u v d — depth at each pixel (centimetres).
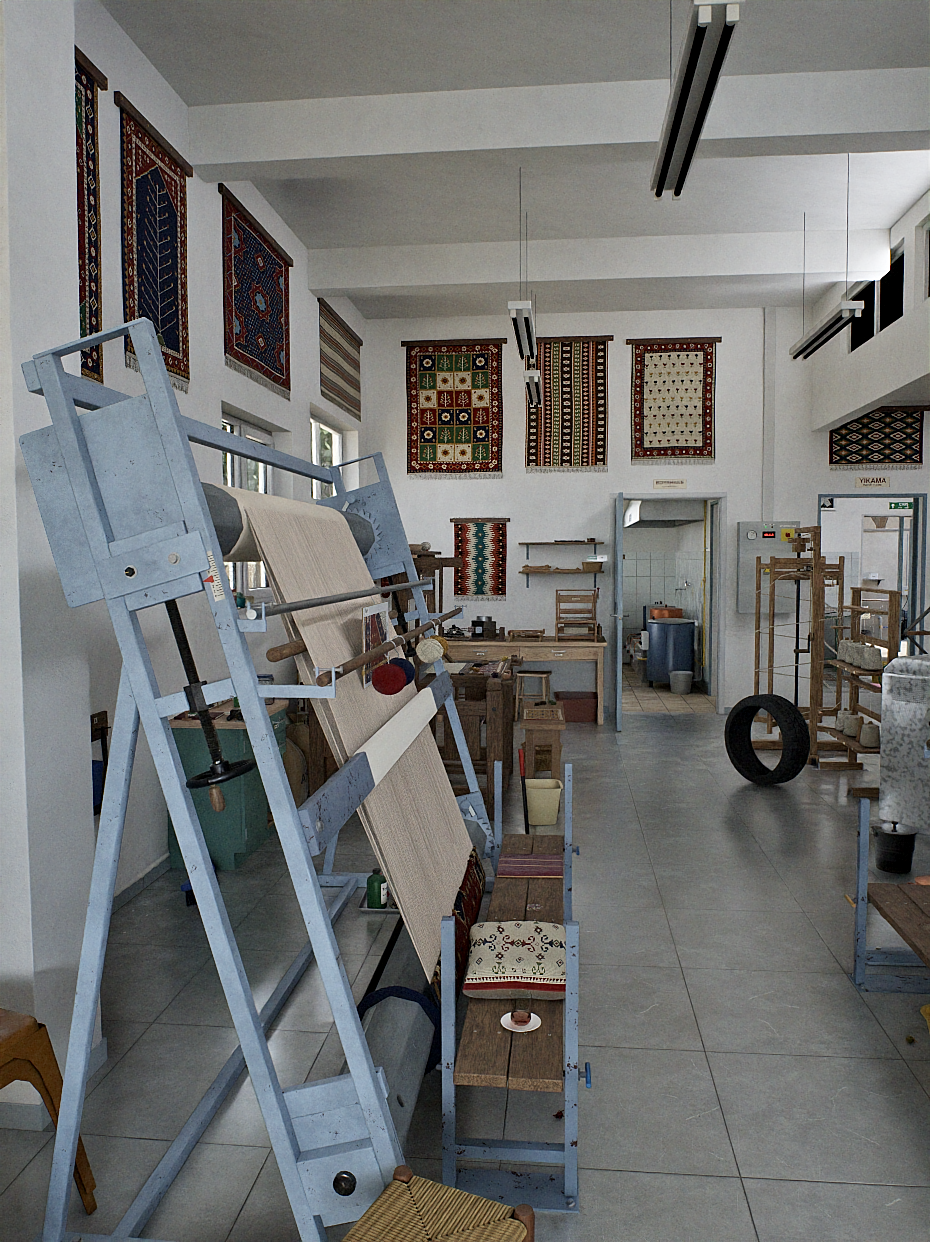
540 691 925.6
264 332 605.1
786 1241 207.1
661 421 895.6
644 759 707.5
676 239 681.1
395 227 663.4
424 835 300.0
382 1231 167.1
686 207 626.2
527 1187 225.3
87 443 191.2
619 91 458.7
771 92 451.2
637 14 400.7
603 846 495.4
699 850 487.6
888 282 692.2
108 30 396.4
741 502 893.7
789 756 600.3
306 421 709.7
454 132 468.4
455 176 574.2
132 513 191.1
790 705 614.6
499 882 343.1
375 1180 190.4
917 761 510.9
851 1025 303.8
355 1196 191.1
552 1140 244.7
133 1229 206.3
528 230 670.6
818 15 400.7
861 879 329.6
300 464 376.3
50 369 186.8
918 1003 318.2
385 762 264.8
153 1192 218.0
